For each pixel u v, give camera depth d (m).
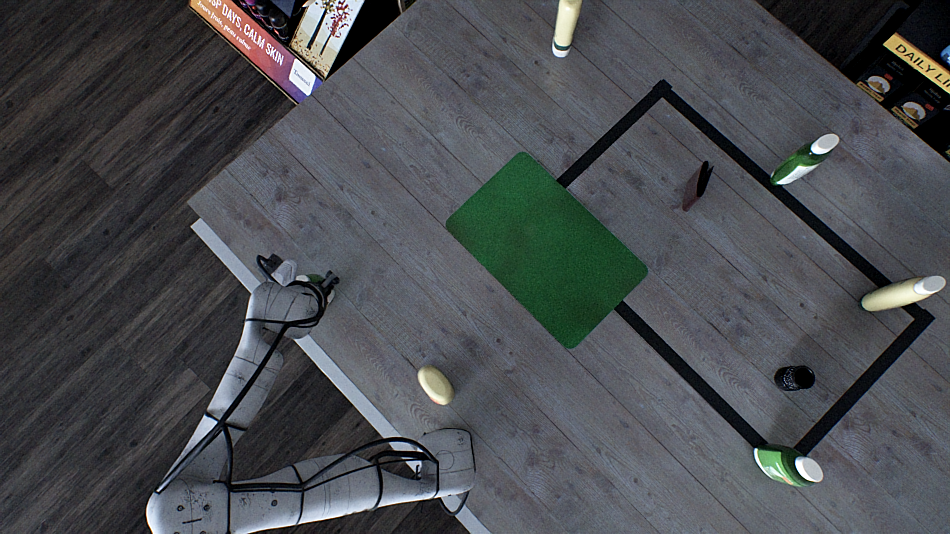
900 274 1.553
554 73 1.670
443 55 1.686
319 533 2.197
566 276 1.564
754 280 1.557
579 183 1.612
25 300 2.372
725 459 1.479
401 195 1.615
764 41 1.676
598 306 1.549
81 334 2.344
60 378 2.315
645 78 1.663
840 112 1.635
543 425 1.501
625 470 1.478
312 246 1.593
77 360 2.326
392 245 1.590
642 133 1.634
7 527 2.220
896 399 1.497
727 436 1.488
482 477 1.481
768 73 1.659
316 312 1.093
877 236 1.572
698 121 1.637
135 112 2.507
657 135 1.632
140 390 2.301
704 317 1.542
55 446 2.269
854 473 1.468
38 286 2.381
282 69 2.343
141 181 2.452
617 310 1.549
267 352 1.001
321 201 1.615
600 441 1.491
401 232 1.596
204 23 2.576
